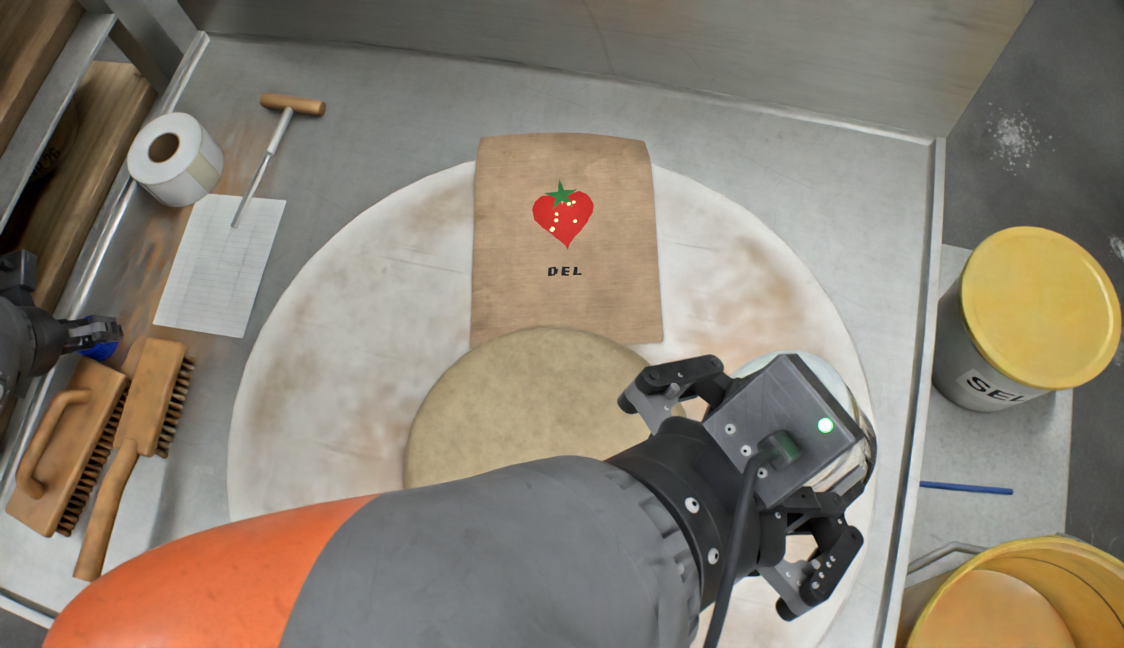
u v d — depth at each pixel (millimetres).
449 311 770
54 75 869
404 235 804
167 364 781
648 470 291
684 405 716
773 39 758
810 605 318
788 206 827
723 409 278
